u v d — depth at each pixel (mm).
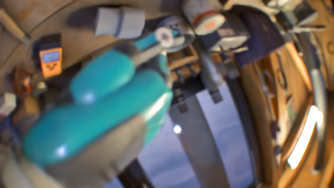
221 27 348
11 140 197
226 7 285
